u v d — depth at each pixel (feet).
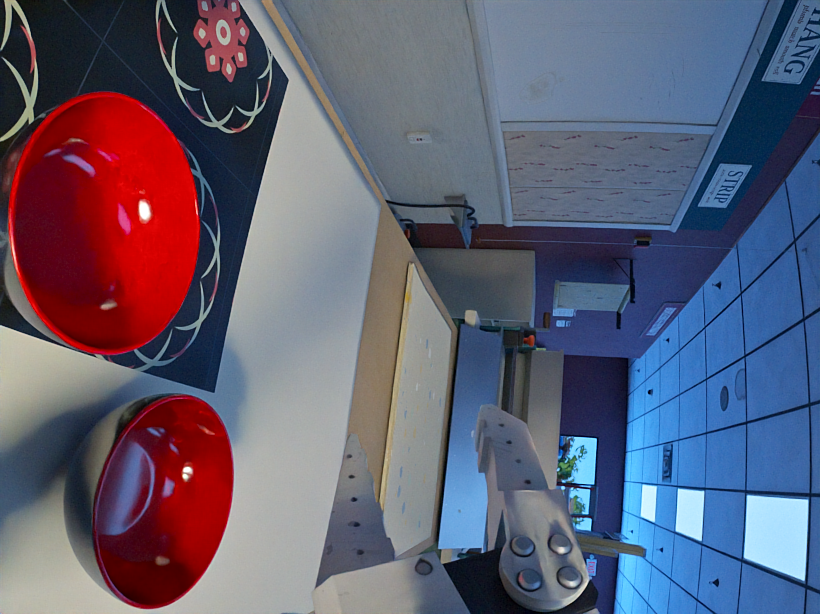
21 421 0.697
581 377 36.976
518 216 10.751
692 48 5.729
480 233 12.543
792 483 10.422
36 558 0.702
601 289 13.307
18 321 0.691
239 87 1.241
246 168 1.306
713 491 15.962
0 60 0.609
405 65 6.860
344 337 2.040
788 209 11.563
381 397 2.545
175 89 1.011
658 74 6.289
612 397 36.033
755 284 13.772
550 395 4.997
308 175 1.664
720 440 15.887
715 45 5.592
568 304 14.800
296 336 1.640
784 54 5.408
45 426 0.744
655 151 7.912
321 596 0.385
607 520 33.534
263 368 1.447
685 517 18.828
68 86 0.743
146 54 0.912
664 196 9.160
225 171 1.218
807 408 10.156
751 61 5.612
